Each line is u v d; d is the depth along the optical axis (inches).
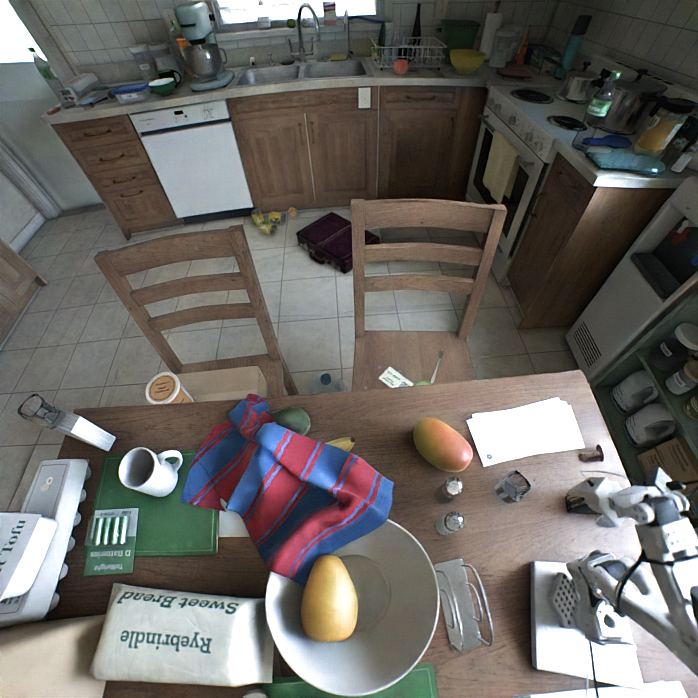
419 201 31.73
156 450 26.56
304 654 17.20
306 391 62.62
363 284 39.38
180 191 82.06
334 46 72.84
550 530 22.29
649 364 45.50
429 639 16.53
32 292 80.28
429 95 67.03
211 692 17.51
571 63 61.48
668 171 39.88
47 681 14.66
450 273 78.79
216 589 20.85
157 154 72.56
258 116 68.42
